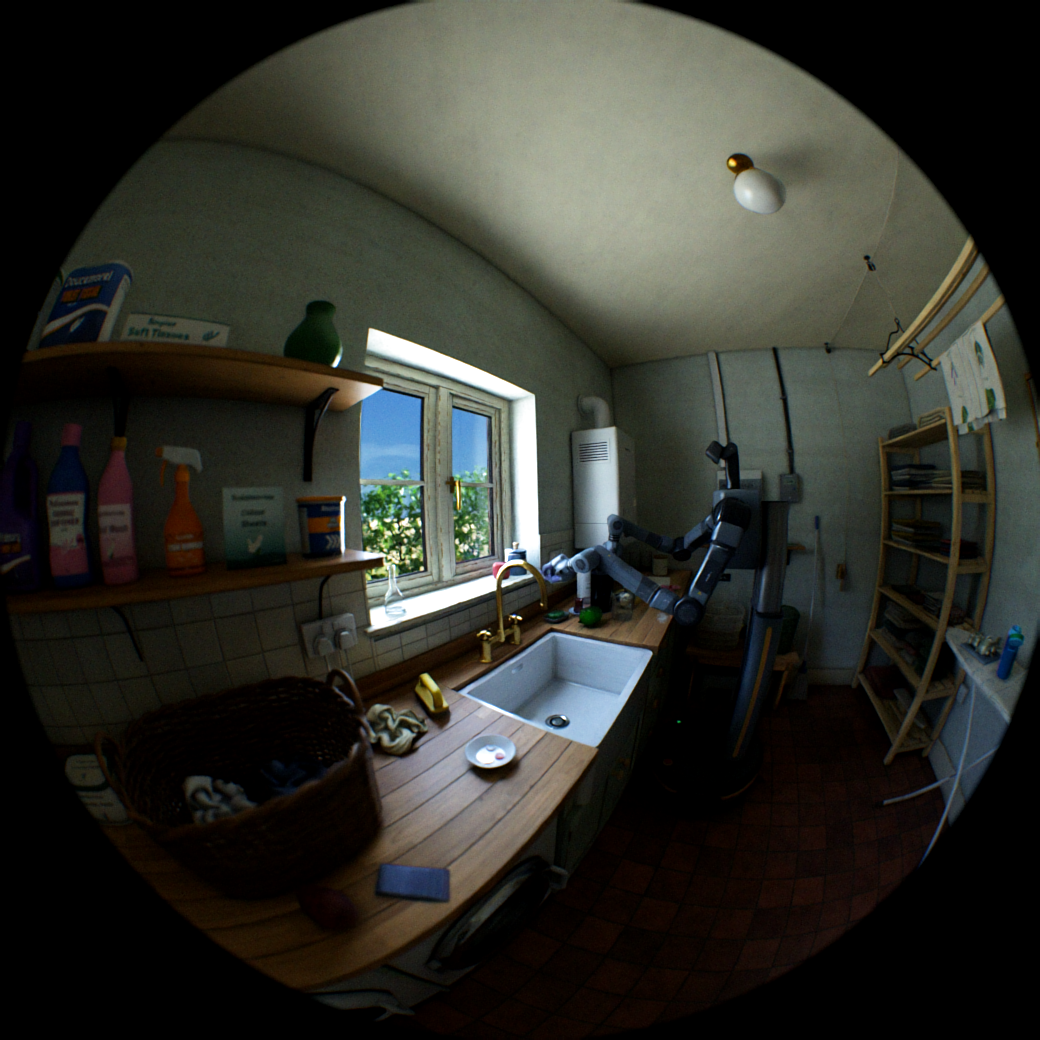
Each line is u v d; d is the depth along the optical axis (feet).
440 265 3.129
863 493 4.594
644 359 7.440
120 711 0.576
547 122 1.419
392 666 2.753
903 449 3.633
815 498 5.395
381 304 2.569
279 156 1.015
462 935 0.738
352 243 2.133
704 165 1.617
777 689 5.020
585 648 3.987
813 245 2.110
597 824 2.698
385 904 0.589
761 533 3.265
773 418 5.865
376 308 2.530
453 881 0.821
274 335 1.768
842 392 4.665
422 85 0.782
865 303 2.620
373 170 1.794
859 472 4.628
